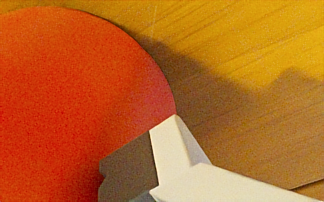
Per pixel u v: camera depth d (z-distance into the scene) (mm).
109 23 123
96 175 66
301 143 138
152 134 62
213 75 130
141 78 109
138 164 58
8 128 61
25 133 62
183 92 136
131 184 55
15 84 71
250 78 129
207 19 121
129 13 124
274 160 144
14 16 107
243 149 144
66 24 107
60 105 73
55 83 78
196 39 125
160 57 130
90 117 77
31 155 59
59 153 63
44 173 58
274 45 121
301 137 137
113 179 58
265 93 131
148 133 64
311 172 144
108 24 122
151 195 52
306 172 145
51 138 65
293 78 126
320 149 138
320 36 117
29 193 54
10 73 74
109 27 120
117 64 103
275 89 129
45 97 73
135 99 97
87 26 112
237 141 143
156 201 52
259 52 123
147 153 59
